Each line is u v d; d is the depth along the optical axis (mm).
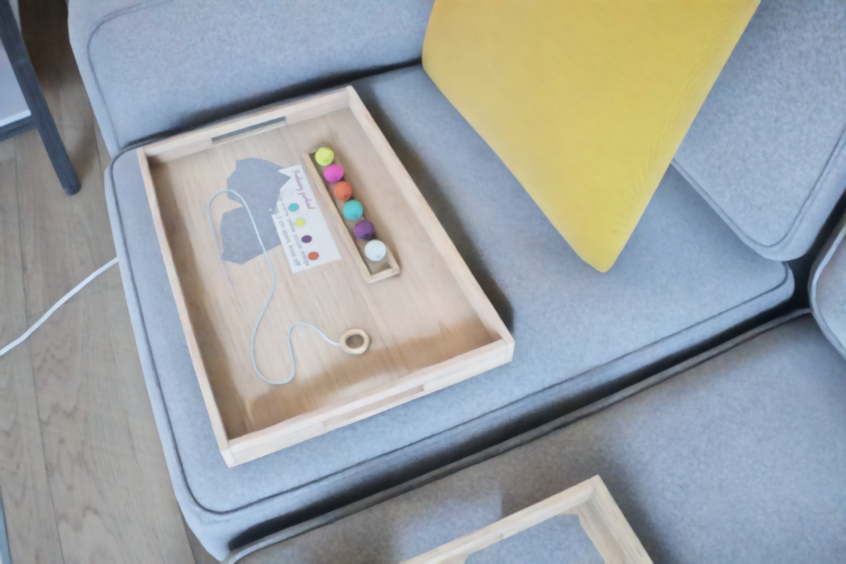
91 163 1511
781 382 651
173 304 710
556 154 692
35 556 972
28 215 1414
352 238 748
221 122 891
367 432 634
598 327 699
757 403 638
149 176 779
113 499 1038
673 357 712
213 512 591
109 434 1107
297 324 684
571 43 637
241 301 702
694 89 605
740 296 733
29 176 1490
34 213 1418
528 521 550
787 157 634
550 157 699
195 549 994
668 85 603
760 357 675
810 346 681
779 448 606
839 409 630
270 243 749
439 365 629
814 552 546
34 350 1205
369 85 928
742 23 567
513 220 782
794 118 612
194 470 611
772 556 548
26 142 1564
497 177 823
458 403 650
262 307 698
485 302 671
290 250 742
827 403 635
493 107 752
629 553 534
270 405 631
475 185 821
